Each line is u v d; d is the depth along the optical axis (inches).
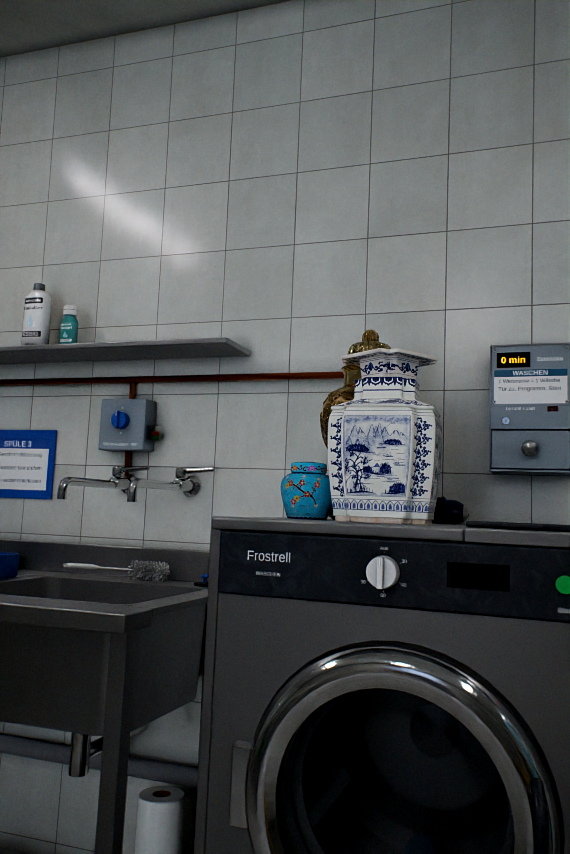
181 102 85.67
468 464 69.88
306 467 54.73
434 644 44.25
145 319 83.65
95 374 84.93
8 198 92.35
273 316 78.46
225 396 79.15
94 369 85.06
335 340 75.82
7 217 92.03
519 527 45.82
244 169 81.84
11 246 91.26
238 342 79.44
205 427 79.47
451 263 72.85
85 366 85.52
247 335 79.19
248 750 45.99
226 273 80.97
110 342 77.26
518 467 63.75
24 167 92.12
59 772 80.03
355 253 76.30
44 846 79.50
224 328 80.21
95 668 57.42
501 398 64.95
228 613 48.80
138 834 68.76
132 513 81.08
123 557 80.06
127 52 89.08
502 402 64.88
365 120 77.79
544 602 42.33
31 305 83.66
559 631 42.11
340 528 46.86
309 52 80.97
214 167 83.14
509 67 73.42
